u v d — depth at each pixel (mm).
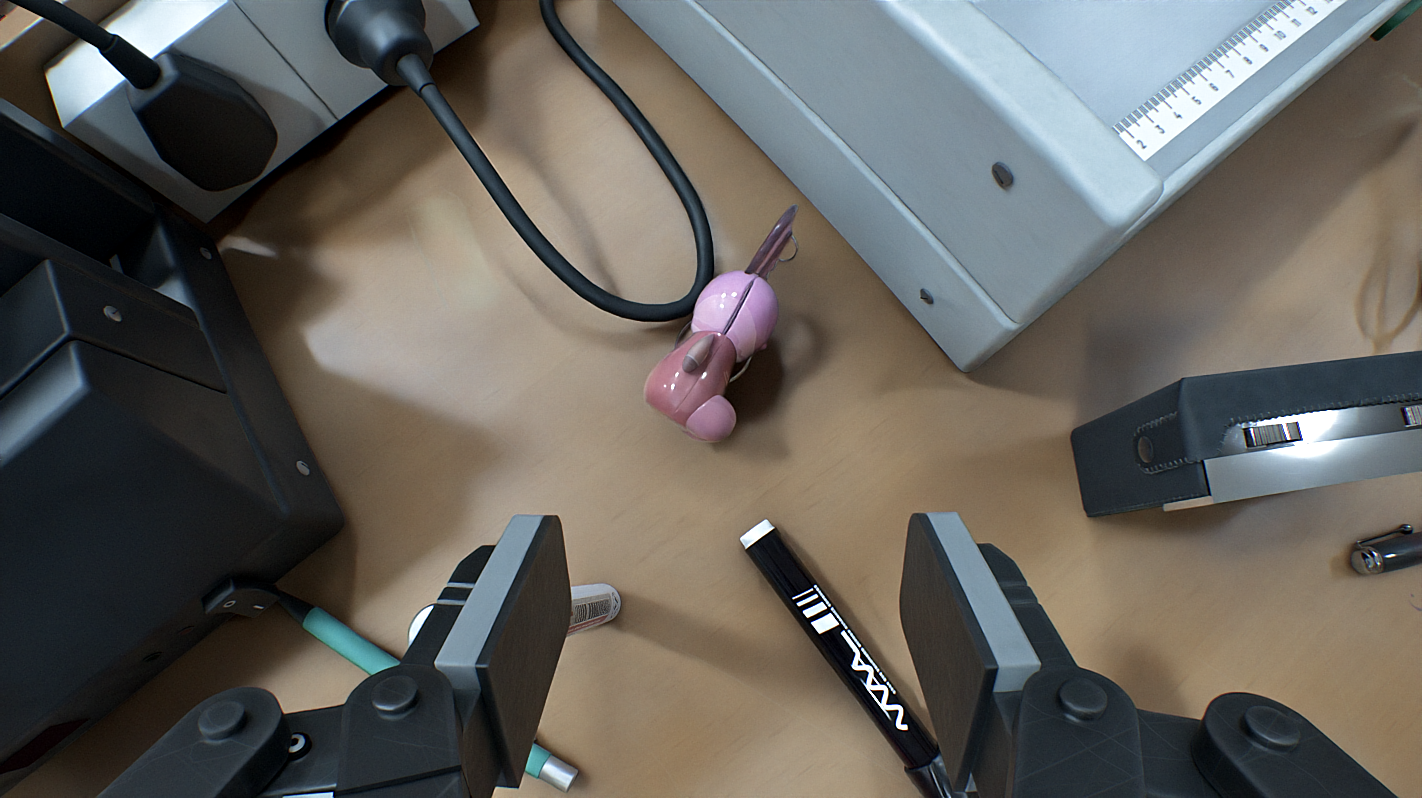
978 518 243
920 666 97
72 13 178
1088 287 260
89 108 212
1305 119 270
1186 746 61
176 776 56
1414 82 271
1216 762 56
